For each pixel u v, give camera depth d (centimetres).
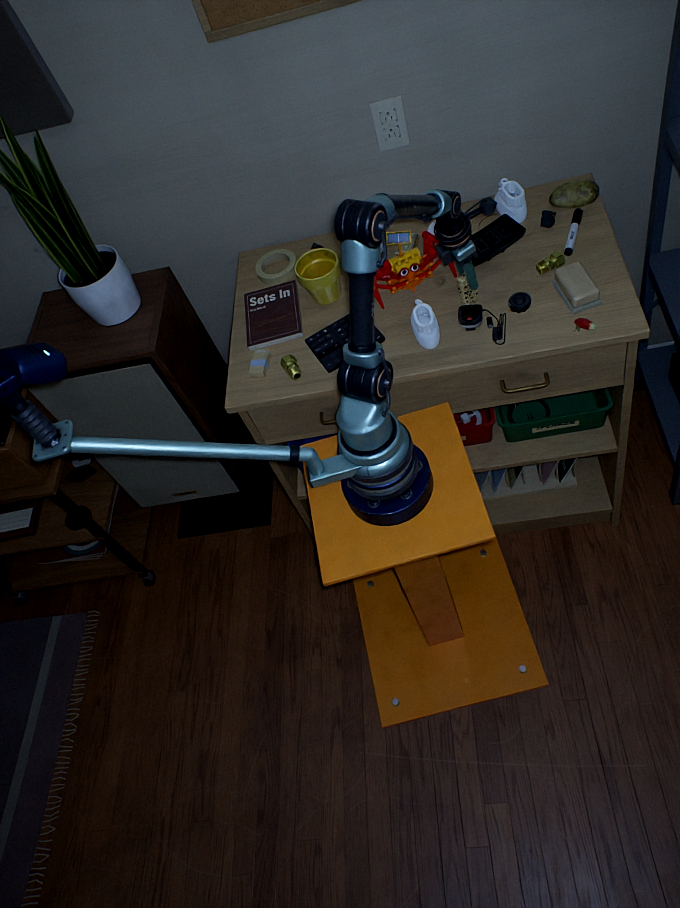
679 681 180.4
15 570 235.8
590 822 168.0
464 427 178.2
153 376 170.5
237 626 216.6
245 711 201.2
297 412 160.4
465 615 200.6
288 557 226.0
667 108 157.1
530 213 168.9
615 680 183.7
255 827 183.8
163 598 228.3
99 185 173.0
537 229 165.2
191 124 161.4
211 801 189.9
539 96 158.9
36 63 146.5
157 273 182.9
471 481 139.3
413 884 169.1
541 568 204.7
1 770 208.2
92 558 230.6
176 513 246.4
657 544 201.2
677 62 152.7
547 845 167.4
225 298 202.1
